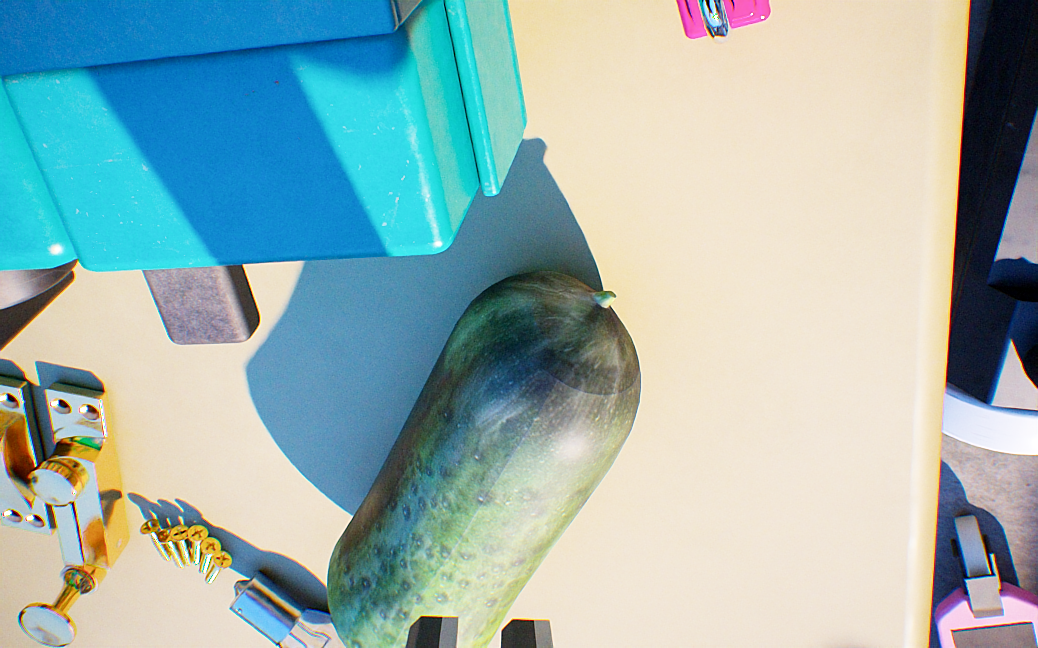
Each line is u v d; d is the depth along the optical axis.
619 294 0.273
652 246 0.264
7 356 0.326
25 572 0.385
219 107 0.179
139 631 0.392
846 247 0.254
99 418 0.325
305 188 0.184
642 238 0.263
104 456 0.331
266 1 0.152
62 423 0.330
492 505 0.253
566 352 0.236
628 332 0.257
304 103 0.175
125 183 0.191
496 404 0.238
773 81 0.235
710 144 0.246
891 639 0.323
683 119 0.244
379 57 0.168
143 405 0.327
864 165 0.242
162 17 0.156
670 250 0.263
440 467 0.256
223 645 0.387
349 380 0.306
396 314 0.290
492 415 0.240
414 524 0.266
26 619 0.337
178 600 0.377
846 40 0.227
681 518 0.312
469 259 0.276
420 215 0.183
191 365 0.314
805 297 0.263
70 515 0.339
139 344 0.313
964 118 0.890
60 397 0.323
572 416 0.235
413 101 0.173
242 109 0.178
